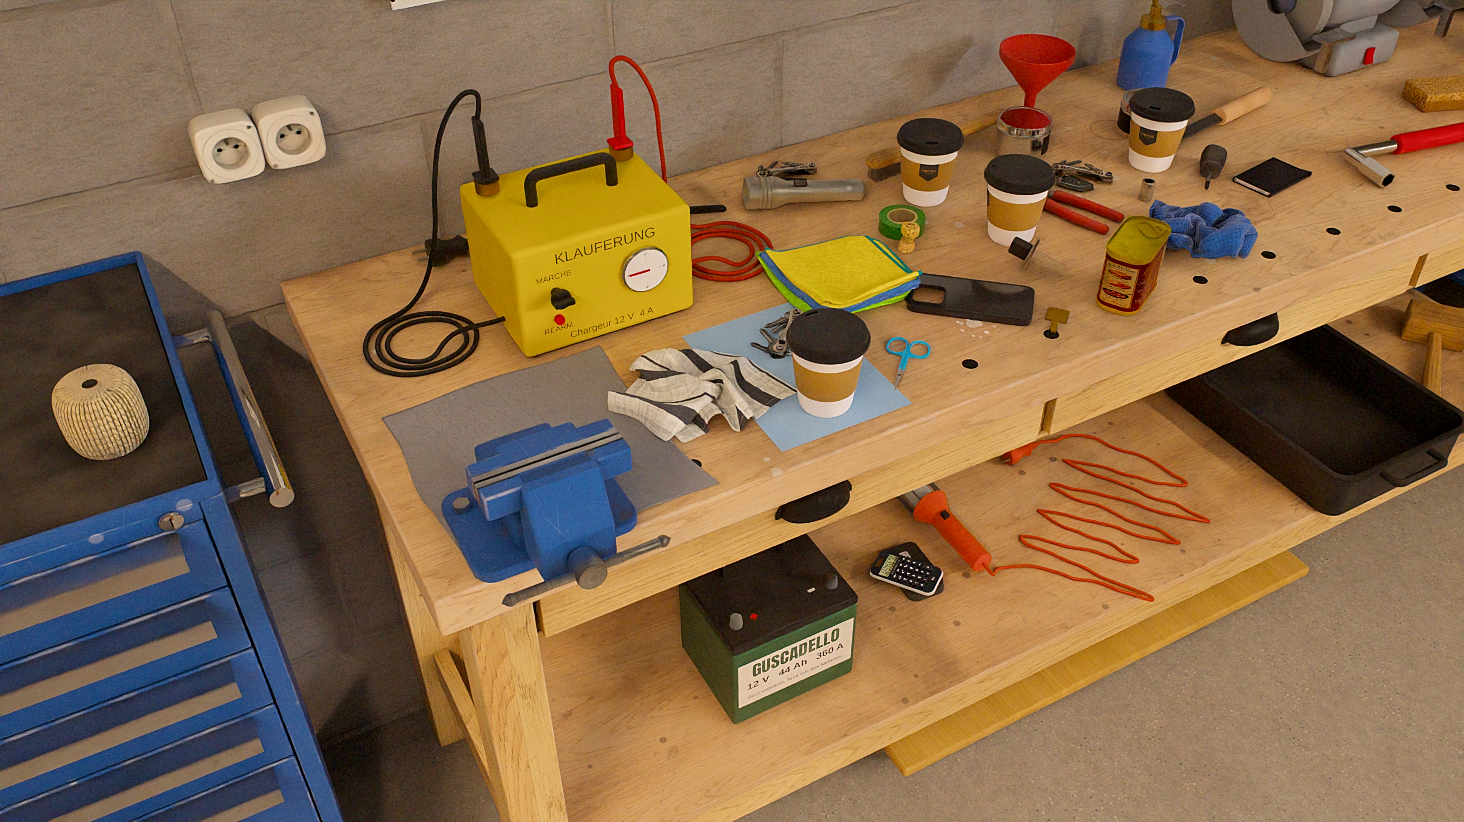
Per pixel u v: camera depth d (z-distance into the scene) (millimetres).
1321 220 1702
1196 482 2232
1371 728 2123
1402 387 2316
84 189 1415
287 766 1430
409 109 1551
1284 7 1975
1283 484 2222
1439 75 2052
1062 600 2018
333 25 1448
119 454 1204
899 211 1691
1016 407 1455
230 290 1569
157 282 1518
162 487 1180
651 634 1965
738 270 1599
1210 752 2086
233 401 1391
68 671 1171
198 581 1225
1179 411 2385
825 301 1513
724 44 1720
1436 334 2512
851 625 1830
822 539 2125
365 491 1851
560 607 1348
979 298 1542
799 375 1352
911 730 1917
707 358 1451
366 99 1517
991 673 1923
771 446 1346
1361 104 1971
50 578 1135
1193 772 2057
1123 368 1519
